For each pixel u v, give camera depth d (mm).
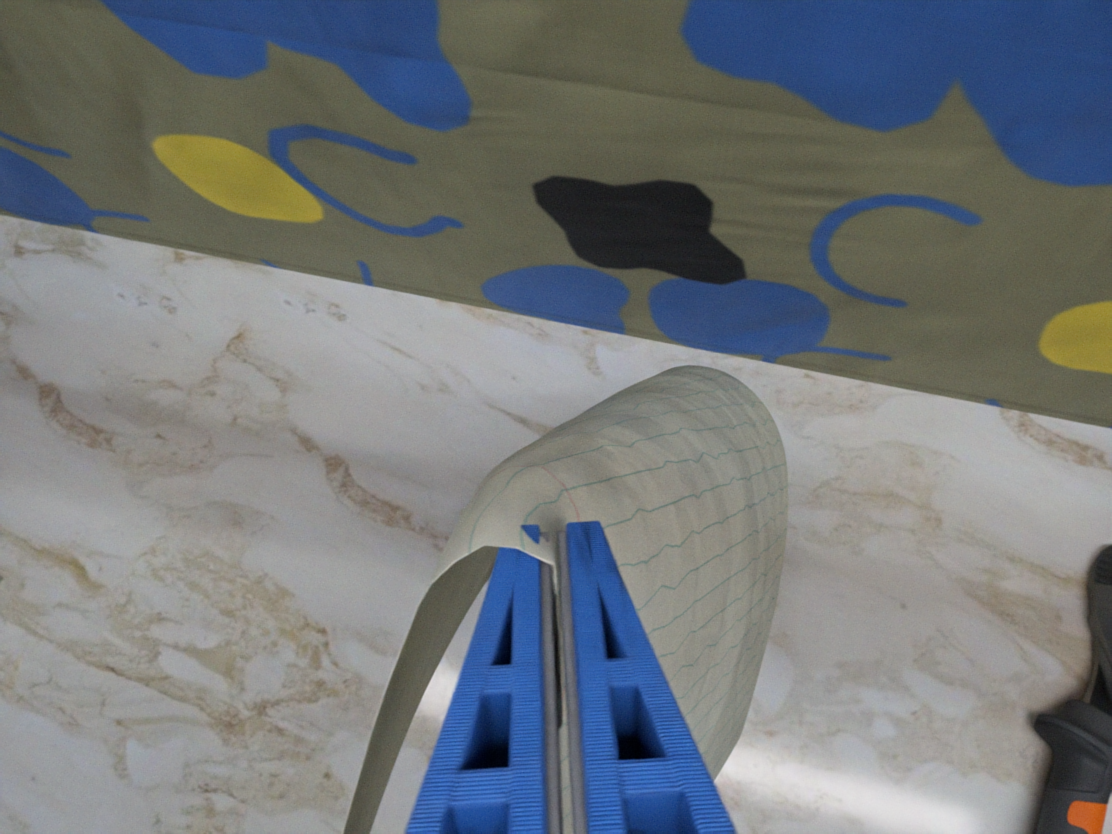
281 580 386
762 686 358
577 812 66
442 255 376
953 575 366
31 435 416
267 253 420
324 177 335
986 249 276
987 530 371
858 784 344
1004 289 296
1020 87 210
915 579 367
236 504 398
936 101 221
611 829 64
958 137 231
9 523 403
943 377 372
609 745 71
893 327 340
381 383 412
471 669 79
